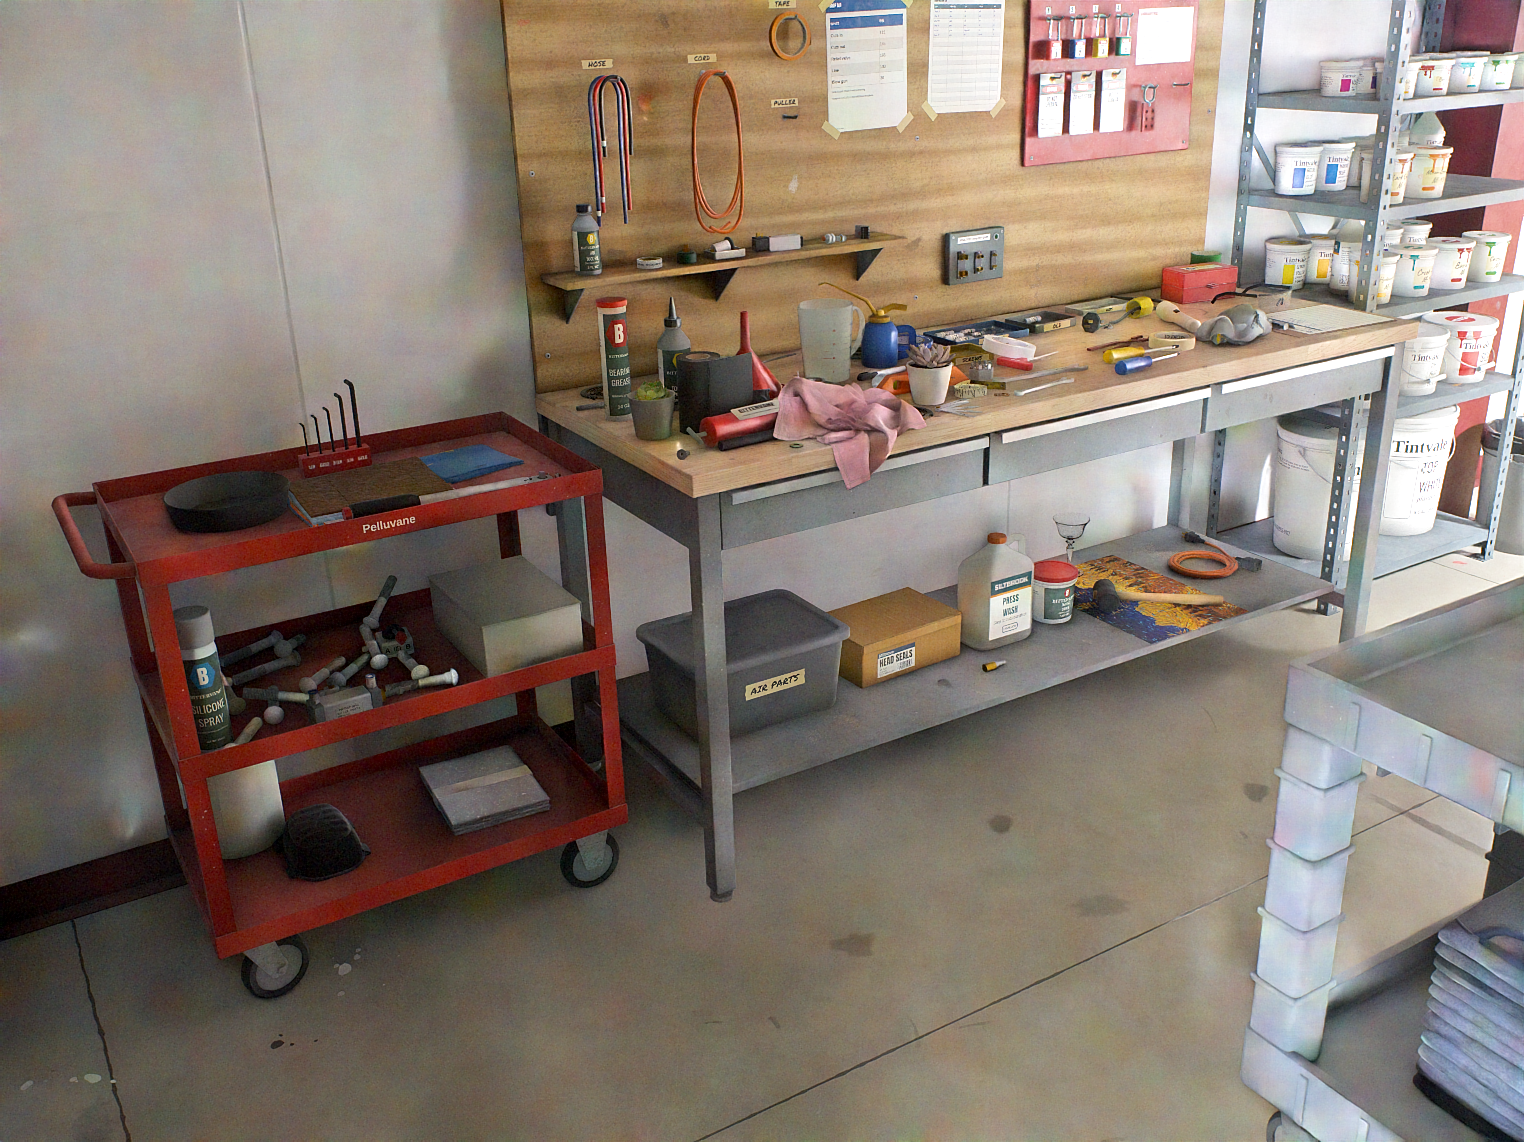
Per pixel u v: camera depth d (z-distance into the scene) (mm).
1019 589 3379
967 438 2785
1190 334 3231
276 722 2493
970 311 3538
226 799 2680
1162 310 3455
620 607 3340
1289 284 3972
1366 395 3871
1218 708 3513
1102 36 3476
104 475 2657
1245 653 3796
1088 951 2642
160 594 2208
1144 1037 2422
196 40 2516
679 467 2503
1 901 2794
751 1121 2268
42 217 2475
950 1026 2462
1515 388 4150
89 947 2745
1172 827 3023
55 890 2843
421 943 2725
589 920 2778
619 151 2904
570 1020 2506
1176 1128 2227
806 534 3561
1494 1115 1871
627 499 2783
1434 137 3878
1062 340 3319
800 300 3268
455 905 2837
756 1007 2523
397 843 2762
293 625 2829
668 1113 2289
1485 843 2932
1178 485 4094
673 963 2646
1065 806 3113
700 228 3078
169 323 2635
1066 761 3294
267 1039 2483
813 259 3252
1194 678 3668
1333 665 1854
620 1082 2358
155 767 2764
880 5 3142
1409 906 2741
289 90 2621
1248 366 3122
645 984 2592
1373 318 3421
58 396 2575
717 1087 2341
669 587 3395
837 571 3650
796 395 2732
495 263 2927
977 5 3274
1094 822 3050
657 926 2753
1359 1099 1897
